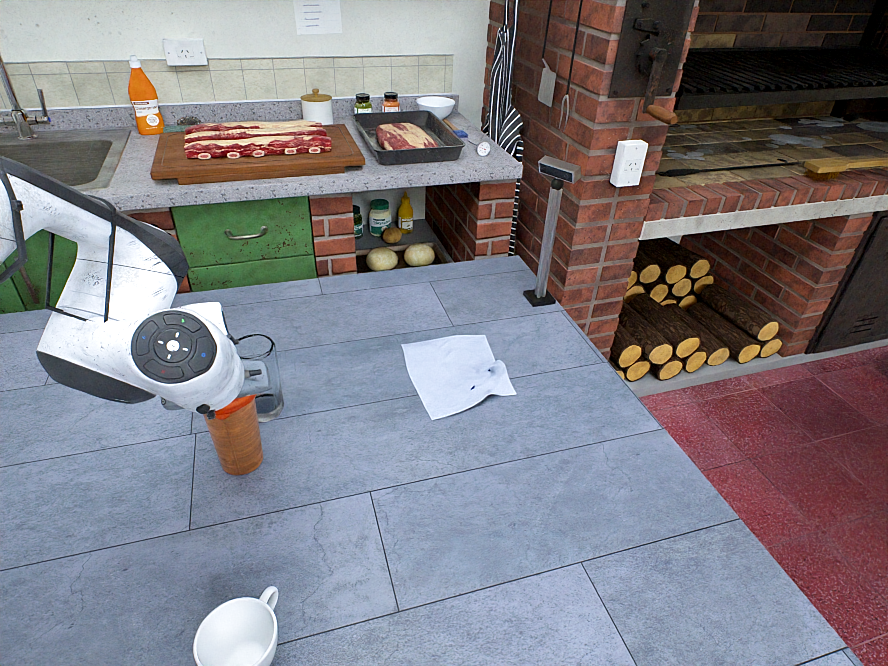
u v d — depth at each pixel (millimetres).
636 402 1094
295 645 705
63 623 716
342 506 874
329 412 1040
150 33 1750
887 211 2060
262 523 845
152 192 1435
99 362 531
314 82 1962
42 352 536
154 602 742
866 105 2700
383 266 1980
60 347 532
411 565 799
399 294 1378
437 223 2229
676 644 724
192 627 718
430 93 2104
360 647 706
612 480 936
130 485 891
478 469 944
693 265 2503
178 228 1530
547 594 772
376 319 1288
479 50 2080
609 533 854
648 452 990
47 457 930
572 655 708
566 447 992
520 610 752
